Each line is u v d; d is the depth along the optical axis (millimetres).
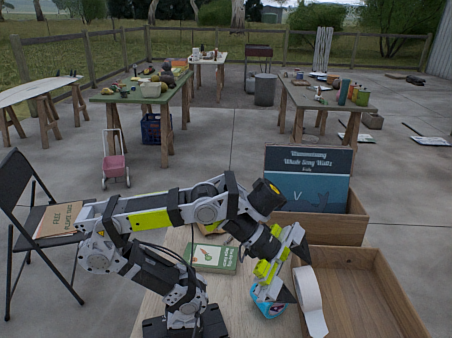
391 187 3023
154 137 3896
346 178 1102
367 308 842
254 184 585
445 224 2488
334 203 1124
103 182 2785
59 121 4610
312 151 1087
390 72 9893
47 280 1867
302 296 609
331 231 1015
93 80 6583
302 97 3107
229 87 7051
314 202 1127
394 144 4082
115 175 2793
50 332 1563
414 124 4908
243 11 20908
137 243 654
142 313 822
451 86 7993
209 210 550
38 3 45453
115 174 2786
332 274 954
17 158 1599
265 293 571
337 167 1095
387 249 2200
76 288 1820
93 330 1580
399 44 13859
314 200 1125
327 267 974
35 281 1858
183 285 678
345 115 5252
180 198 580
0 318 1626
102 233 550
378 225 2456
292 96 3134
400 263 2074
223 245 1078
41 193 2765
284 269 981
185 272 706
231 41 17376
